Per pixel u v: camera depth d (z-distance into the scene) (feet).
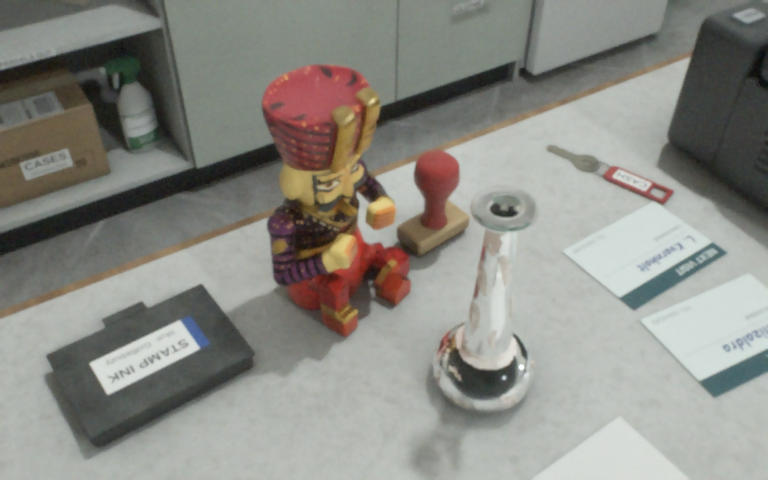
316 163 1.563
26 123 5.830
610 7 8.013
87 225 6.530
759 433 1.621
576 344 1.785
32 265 6.192
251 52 6.184
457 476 1.542
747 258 1.992
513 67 8.067
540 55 7.877
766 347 1.780
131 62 6.183
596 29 8.103
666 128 2.396
